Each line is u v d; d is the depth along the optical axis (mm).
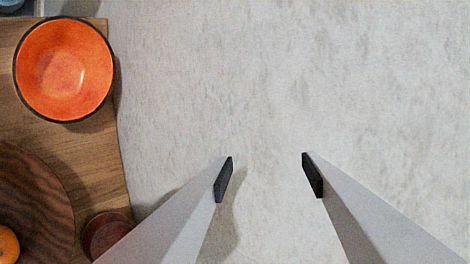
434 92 129
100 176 399
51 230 296
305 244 215
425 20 123
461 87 117
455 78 118
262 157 228
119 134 424
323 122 184
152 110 334
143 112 351
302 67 186
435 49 123
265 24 198
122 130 412
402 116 146
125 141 412
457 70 117
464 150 121
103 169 403
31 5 851
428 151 138
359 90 162
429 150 137
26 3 829
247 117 230
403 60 138
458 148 124
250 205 250
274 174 223
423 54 129
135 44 335
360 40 153
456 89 119
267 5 193
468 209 123
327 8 163
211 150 271
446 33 116
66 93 335
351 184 60
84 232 332
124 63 366
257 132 227
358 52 156
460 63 114
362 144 168
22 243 279
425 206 143
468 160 120
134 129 380
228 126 248
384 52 145
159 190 366
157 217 50
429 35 123
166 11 277
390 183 158
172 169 329
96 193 394
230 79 234
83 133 371
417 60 132
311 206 205
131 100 370
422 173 142
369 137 163
